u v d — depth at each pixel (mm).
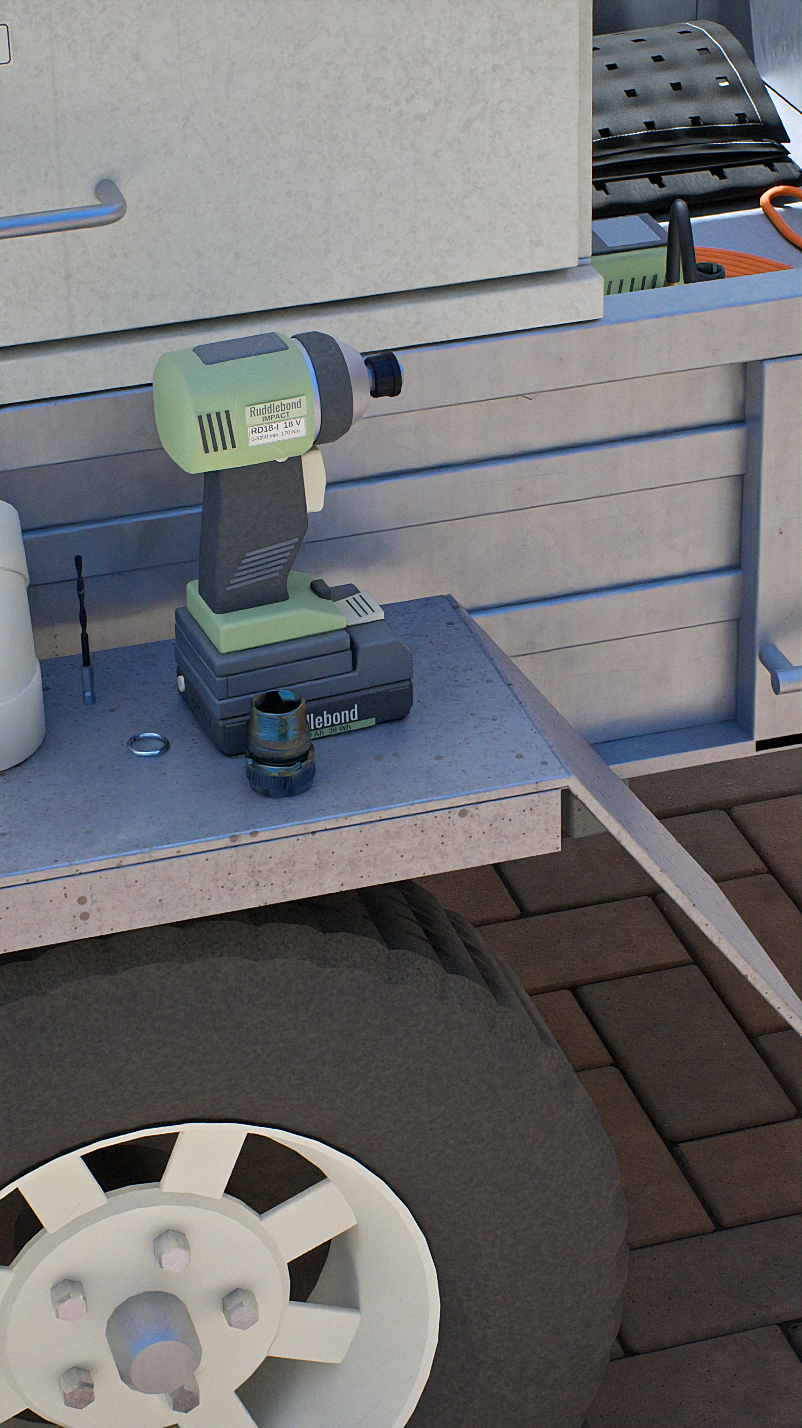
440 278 1940
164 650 1985
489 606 2086
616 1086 2754
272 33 1842
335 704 1885
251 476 1824
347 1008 1920
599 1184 2043
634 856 1891
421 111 1889
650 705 2156
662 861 1939
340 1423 2120
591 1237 2055
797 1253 2565
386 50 1866
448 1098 1968
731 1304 2516
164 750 1882
